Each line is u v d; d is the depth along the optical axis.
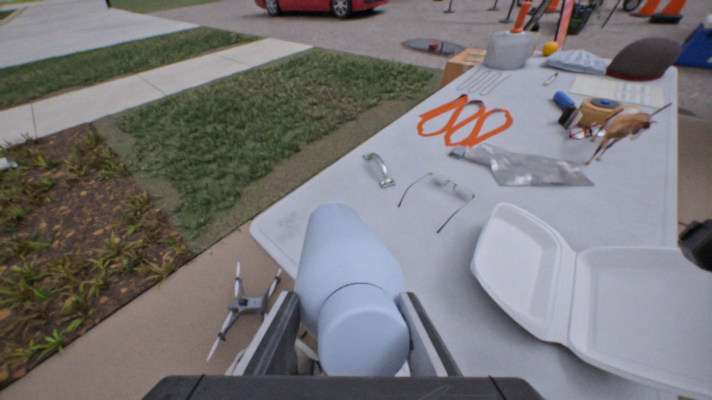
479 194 0.580
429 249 0.483
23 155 2.345
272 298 1.176
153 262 1.357
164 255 1.387
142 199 1.676
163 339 1.078
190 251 1.397
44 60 5.245
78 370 1.015
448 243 0.490
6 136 2.698
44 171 2.116
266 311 1.134
